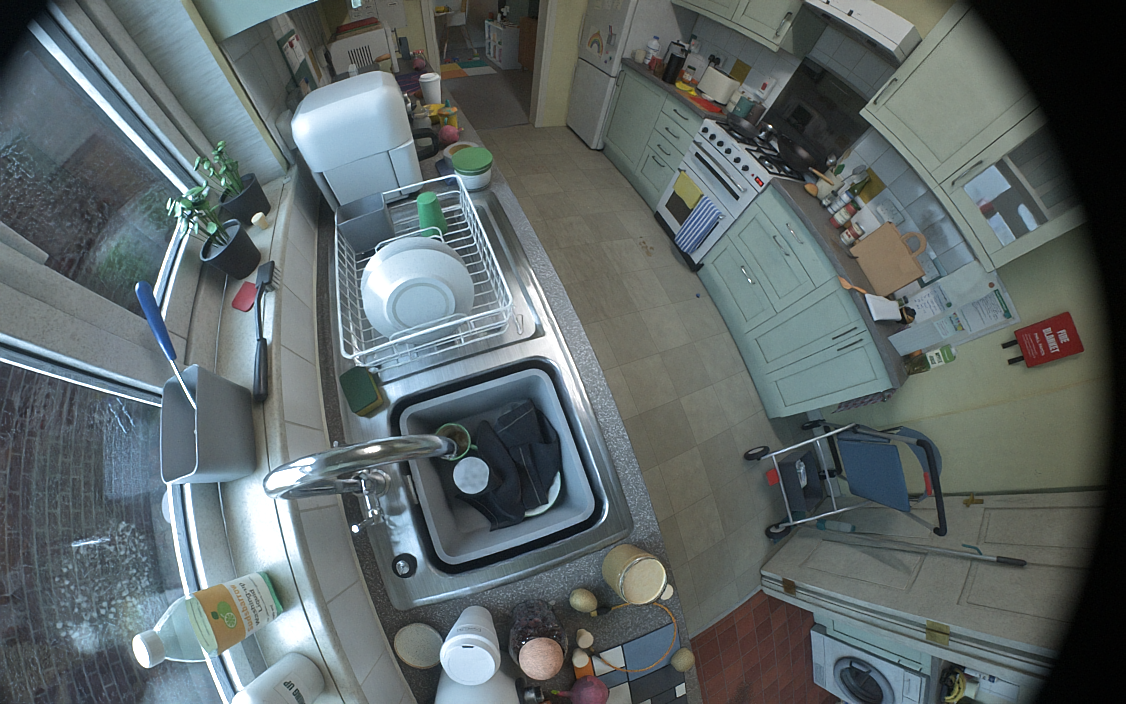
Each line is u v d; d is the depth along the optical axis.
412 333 0.490
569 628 0.434
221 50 0.198
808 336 1.047
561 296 0.602
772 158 0.909
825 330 0.941
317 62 0.698
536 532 0.503
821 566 0.924
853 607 0.625
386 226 0.560
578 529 0.506
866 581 0.643
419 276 0.405
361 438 0.510
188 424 0.272
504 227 0.649
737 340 1.602
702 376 1.552
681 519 1.338
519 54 2.469
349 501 0.481
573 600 0.419
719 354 1.598
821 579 0.853
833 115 0.627
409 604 0.434
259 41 0.293
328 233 0.645
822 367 1.008
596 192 1.933
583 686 0.362
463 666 0.300
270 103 0.391
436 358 0.561
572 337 0.577
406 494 0.495
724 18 0.642
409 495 0.502
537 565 0.463
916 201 0.469
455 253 0.437
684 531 1.321
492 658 0.304
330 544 0.400
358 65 0.872
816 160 0.856
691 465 1.414
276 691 0.183
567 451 0.557
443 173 0.691
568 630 0.433
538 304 0.592
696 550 1.293
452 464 0.666
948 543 0.400
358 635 0.353
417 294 0.429
